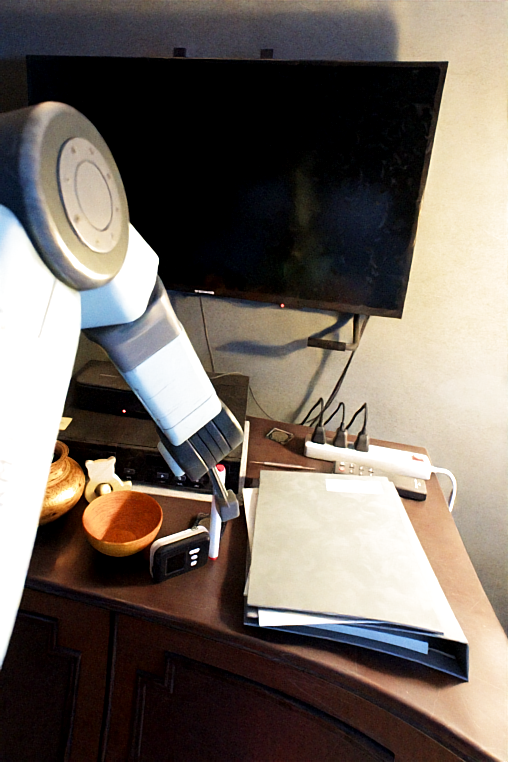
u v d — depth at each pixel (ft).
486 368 3.942
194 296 4.416
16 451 0.607
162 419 1.369
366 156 3.507
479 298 3.848
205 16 3.907
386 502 2.641
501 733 1.847
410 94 3.333
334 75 3.415
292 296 3.923
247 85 3.572
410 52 3.618
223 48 3.924
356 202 3.609
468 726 1.830
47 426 0.673
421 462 3.191
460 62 3.557
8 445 0.595
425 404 4.118
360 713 2.005
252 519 2.573
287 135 3.598
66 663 2.339
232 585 2.200
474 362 3.955
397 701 1.839
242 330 4.372
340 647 1.960
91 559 2.288
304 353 4.278
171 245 4.057
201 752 2.228
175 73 3.672
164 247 4.077
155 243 4.087
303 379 4.329
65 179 0.740
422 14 3.554
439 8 3.525
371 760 2.024
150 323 1.140
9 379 0.611
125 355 1.164
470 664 2.002
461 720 1.838
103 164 0.873
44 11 4.211
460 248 3.807
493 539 4.217
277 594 2.063
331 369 4.250
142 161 3.920
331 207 3.661
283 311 4.246
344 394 4.268
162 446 1.951
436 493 3.023
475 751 1.795
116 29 4.096
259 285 3.965
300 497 2.710
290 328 4.262
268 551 2.310
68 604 2.278
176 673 2.199
